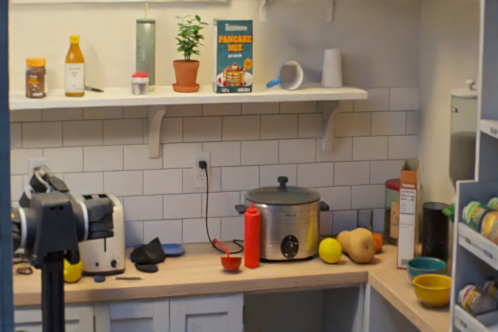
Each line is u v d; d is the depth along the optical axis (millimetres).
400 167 4479
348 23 4340
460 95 3721
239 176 4306
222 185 4294
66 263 3786
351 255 4082
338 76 4240
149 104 3936
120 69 4132
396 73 4424
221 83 4023
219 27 3991
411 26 4412
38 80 3850
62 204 3291
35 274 3882
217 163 4276
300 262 4094
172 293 3839
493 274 3342
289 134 4335
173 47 4173
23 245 3275
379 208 4481
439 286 3722
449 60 4166
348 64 4365
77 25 4066
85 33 4078
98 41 4095
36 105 3830
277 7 4256
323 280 3980
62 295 3362
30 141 4074
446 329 3449
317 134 4365
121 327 3828
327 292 4417
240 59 4028
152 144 4162
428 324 3499
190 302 3873
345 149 4405
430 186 4371
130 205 4210
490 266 3335
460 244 3281
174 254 4113
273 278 3929
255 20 4241
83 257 3875
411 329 4082
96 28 4086
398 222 4005
